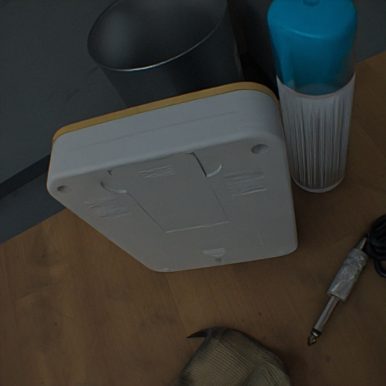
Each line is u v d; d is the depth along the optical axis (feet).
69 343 0.818
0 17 3.253
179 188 0.497
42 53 3.774
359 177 0.798
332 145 0.649
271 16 0.478
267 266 0.773
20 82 3.944
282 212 0.579
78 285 0.877
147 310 0.804
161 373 0.736
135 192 0.500
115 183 0.483
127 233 0.620
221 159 0.440
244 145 0.417
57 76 4.082
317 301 0.714
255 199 0.535
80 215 0.552
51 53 3.818
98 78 4.324
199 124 0.425
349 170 0.812
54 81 4.118
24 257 0.959
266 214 0.582
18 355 0.839
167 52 4.160
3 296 0.925
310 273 0.742
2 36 3.423
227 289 0.776
